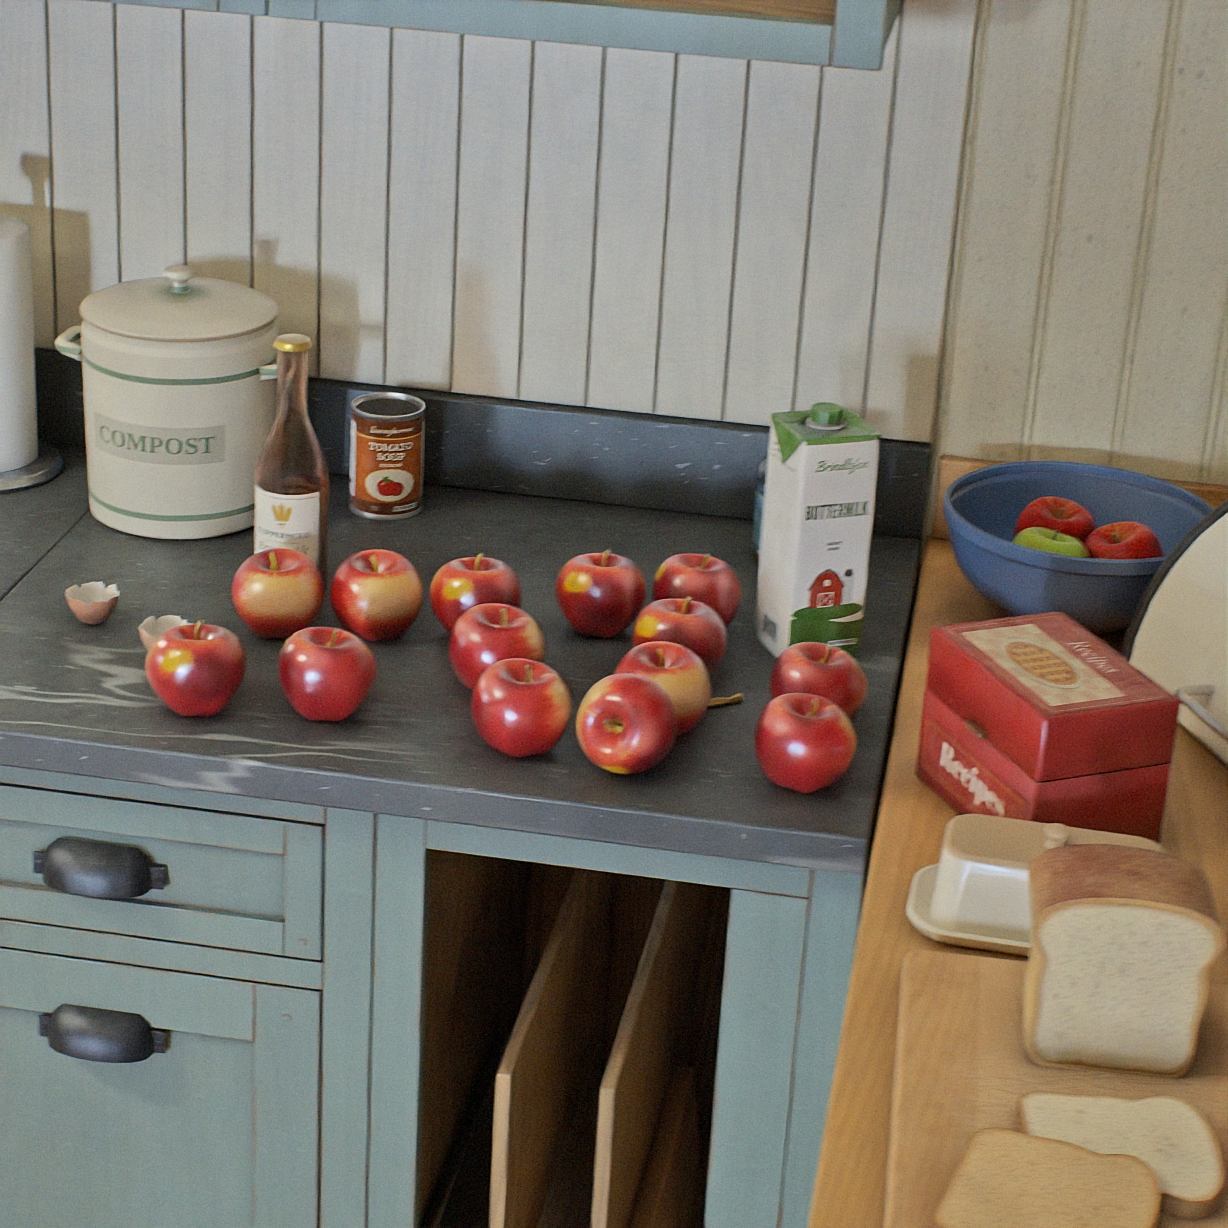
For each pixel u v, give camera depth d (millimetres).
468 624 2168
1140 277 2455
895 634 2353
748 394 2549
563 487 2601
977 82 2412
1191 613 2209
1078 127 2412
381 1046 2187
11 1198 2317
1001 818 1905
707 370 2546
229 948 2180
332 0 2151
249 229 2568
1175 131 2400
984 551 2314
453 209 2527
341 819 2112
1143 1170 1555
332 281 2574
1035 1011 1679
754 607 2391
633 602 2287
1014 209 2450
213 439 2426
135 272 2604
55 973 2213
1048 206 2444
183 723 2119
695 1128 2679
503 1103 2224
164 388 2395
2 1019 2247
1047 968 1667
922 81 2410
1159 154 2410
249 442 2454
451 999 2425
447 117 2494
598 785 2060
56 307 2637
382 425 2497
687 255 2507
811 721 2035
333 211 2547
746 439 2551
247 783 2073
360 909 2141
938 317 2490
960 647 2024
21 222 2529
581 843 2085
